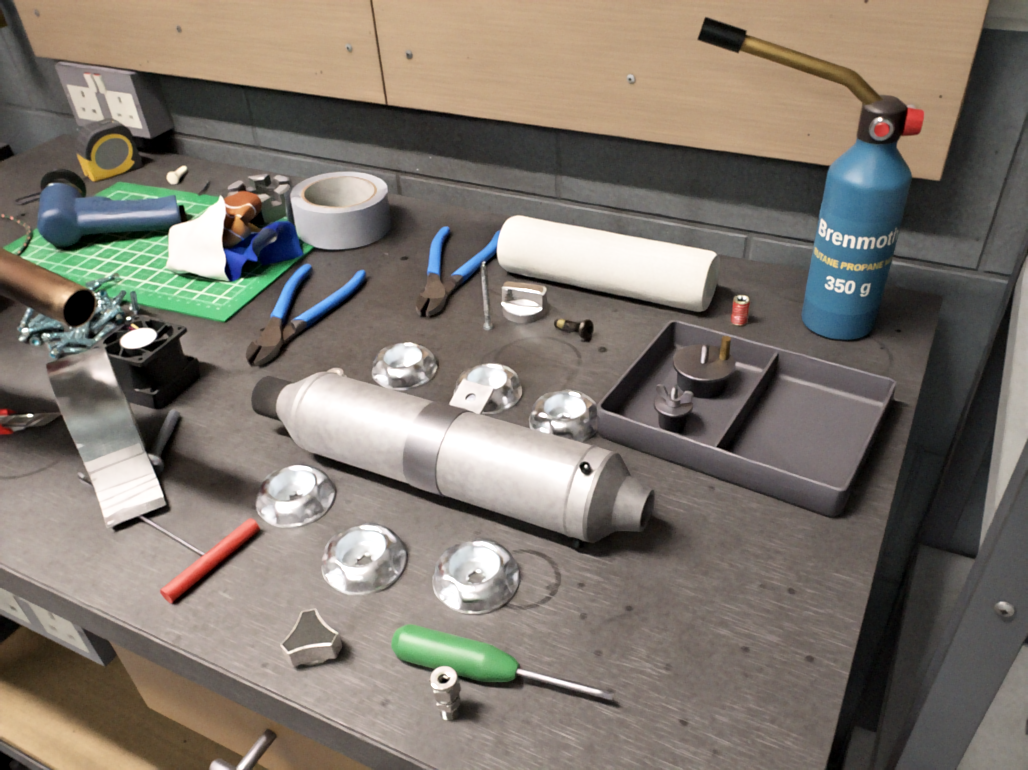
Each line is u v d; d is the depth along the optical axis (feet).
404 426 2.075
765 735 1.630
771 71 2.548
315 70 3.297
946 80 2.356
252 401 2.313
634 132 2.858
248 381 2.593
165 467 2.308
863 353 2.551
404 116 3.376
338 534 2.008
